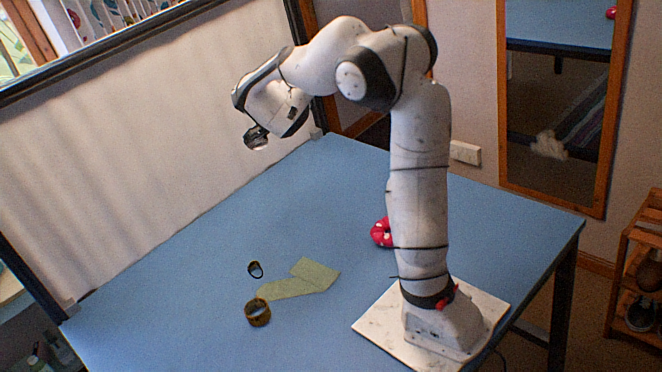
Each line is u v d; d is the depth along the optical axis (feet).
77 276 5.185
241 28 5.610
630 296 6.862
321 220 5.454
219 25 5.429
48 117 4.516
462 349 3.773
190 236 5.713
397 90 2.861
